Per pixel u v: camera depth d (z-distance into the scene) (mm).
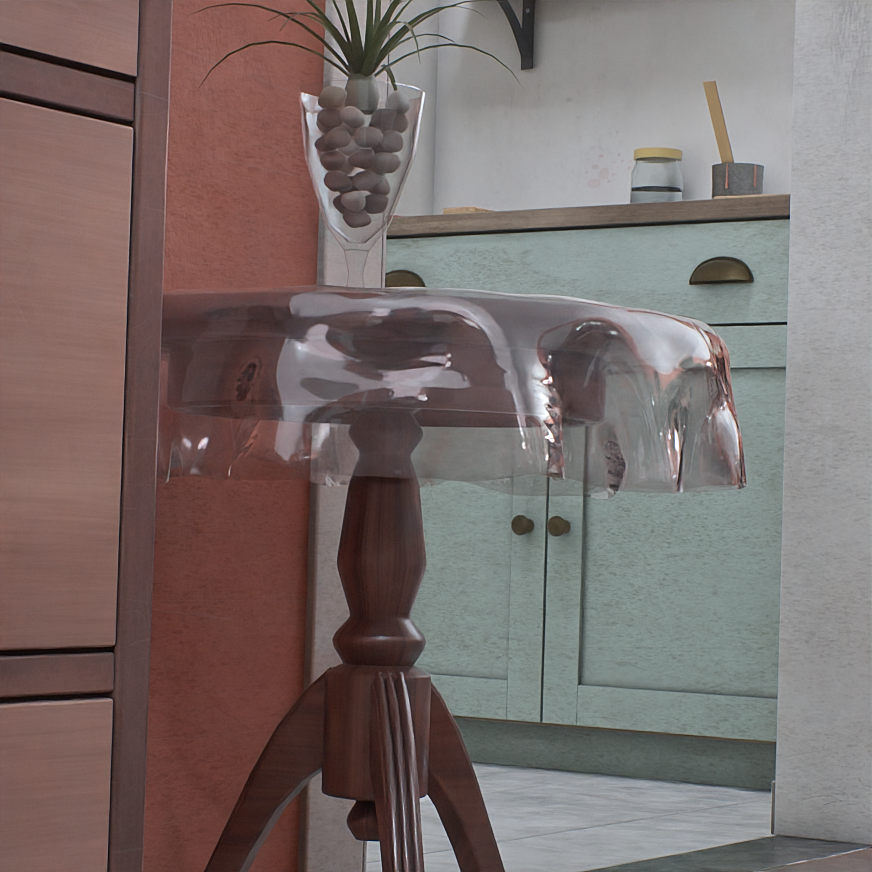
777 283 3525
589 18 4286
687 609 3592
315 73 2032
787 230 3520
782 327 3517
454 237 3843
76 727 956
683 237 3615
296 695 2015
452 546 3829
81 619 958
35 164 936
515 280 3776
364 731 1637
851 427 2987
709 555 3576
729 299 3567
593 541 3687
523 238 3771
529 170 4341
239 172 1952
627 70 4238
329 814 2038
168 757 1885
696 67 4162
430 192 4446
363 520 1654
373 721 1626
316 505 2024
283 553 2000
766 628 3519
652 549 3630
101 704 968
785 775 3015
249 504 1964
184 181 1897
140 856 987
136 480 984
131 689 982
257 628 1973
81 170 957
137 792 986
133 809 984
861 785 2958
